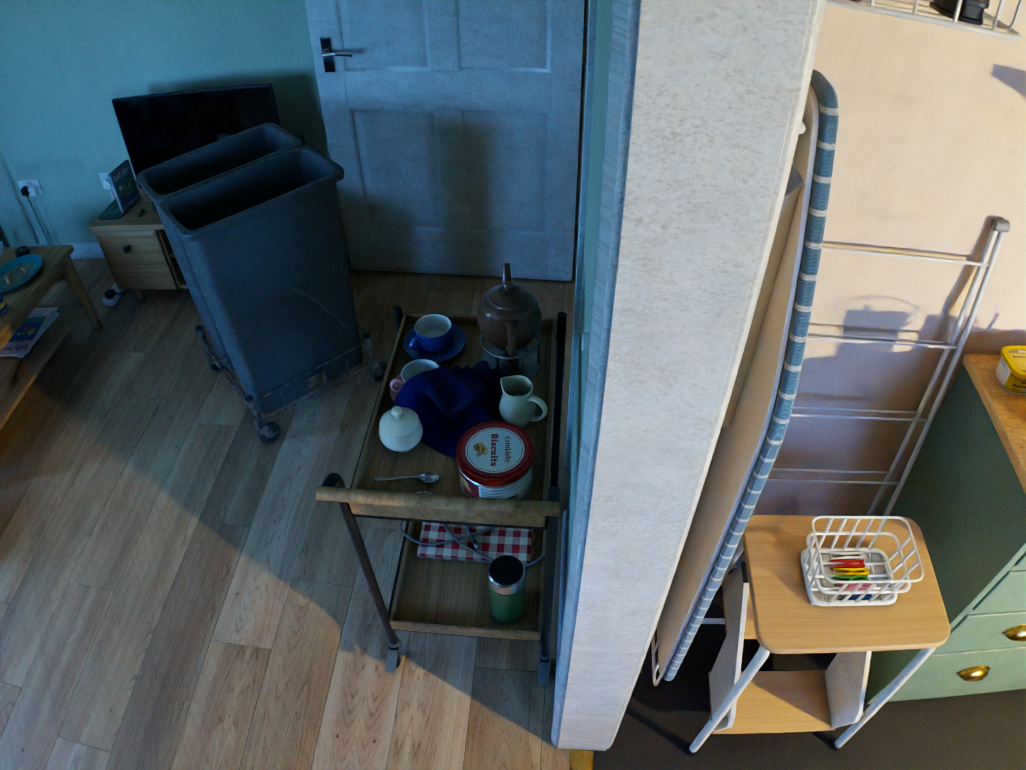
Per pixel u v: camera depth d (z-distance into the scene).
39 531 2.031
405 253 2.958
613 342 0.656
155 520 2.084
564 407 2.440
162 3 2.319
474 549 1.783
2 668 1.665
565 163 2.578
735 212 0.547
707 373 0.675
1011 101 0.942
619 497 0.828
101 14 2.340
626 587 0.982
